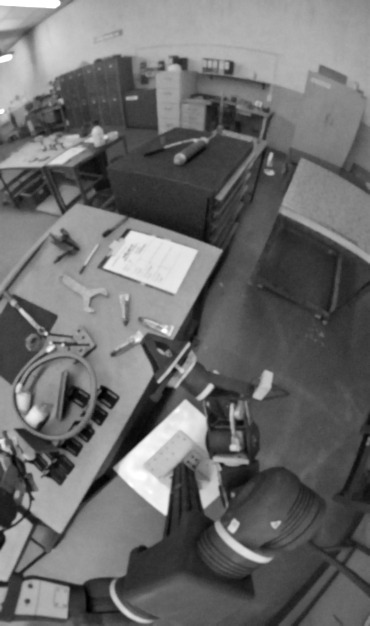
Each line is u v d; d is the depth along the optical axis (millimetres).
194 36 1375
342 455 1079
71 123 3535
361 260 931
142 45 1694
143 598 66
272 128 2675
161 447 791
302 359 1420
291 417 1244
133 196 980
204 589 77
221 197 828
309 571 536
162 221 1052
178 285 738
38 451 395
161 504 674
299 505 144
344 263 1833
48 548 595
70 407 560
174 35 1404
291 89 1832
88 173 2305
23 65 1744
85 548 766
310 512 135
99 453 505
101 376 605
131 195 979
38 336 642
